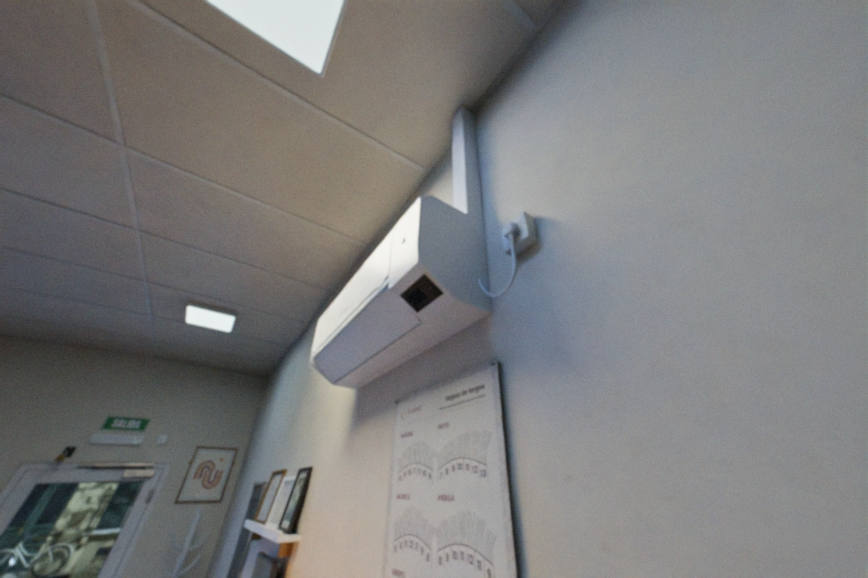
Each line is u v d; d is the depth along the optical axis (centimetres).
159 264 202.7
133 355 334.2
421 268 70.0
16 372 292.2
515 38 99.8
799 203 37.0
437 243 75.3
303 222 168.5
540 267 66.6
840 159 35.8
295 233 175.6
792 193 37.8
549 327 59.8
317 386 184.6
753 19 47.9
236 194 153.1
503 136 96.2
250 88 113.6
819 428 31.1
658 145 53.0
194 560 297.8
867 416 29.5
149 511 297.1
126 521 288.8
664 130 53.0
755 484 33.1
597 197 59.9
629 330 47.4
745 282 38.3
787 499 31.4
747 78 45.7
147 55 107.1
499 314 72.7
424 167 139.0
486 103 113.4
